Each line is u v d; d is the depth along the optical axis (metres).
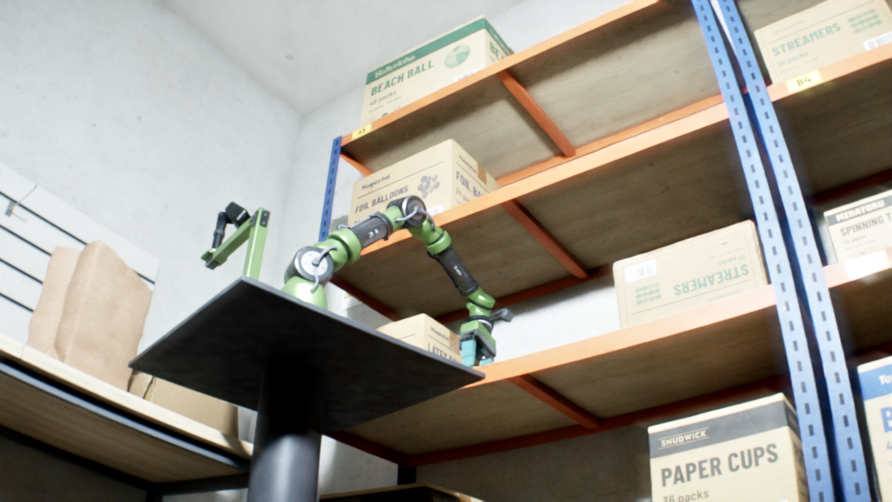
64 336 1.482
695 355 1.439
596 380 1.547
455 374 1.316
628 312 1.411
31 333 1.504
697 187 1.681
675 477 1.191
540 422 1.781
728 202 1.727
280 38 2.976
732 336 1.365
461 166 1.989
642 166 1.623
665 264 1.413
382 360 1.271
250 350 1.257
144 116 2.560
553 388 1.586
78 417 1.560
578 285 2.013
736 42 1.498
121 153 2.421
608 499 1.652
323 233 2.045
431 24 2.912
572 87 2.025
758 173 1.321
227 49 3.023
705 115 1.464
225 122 2.935
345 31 2.947
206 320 1.163
